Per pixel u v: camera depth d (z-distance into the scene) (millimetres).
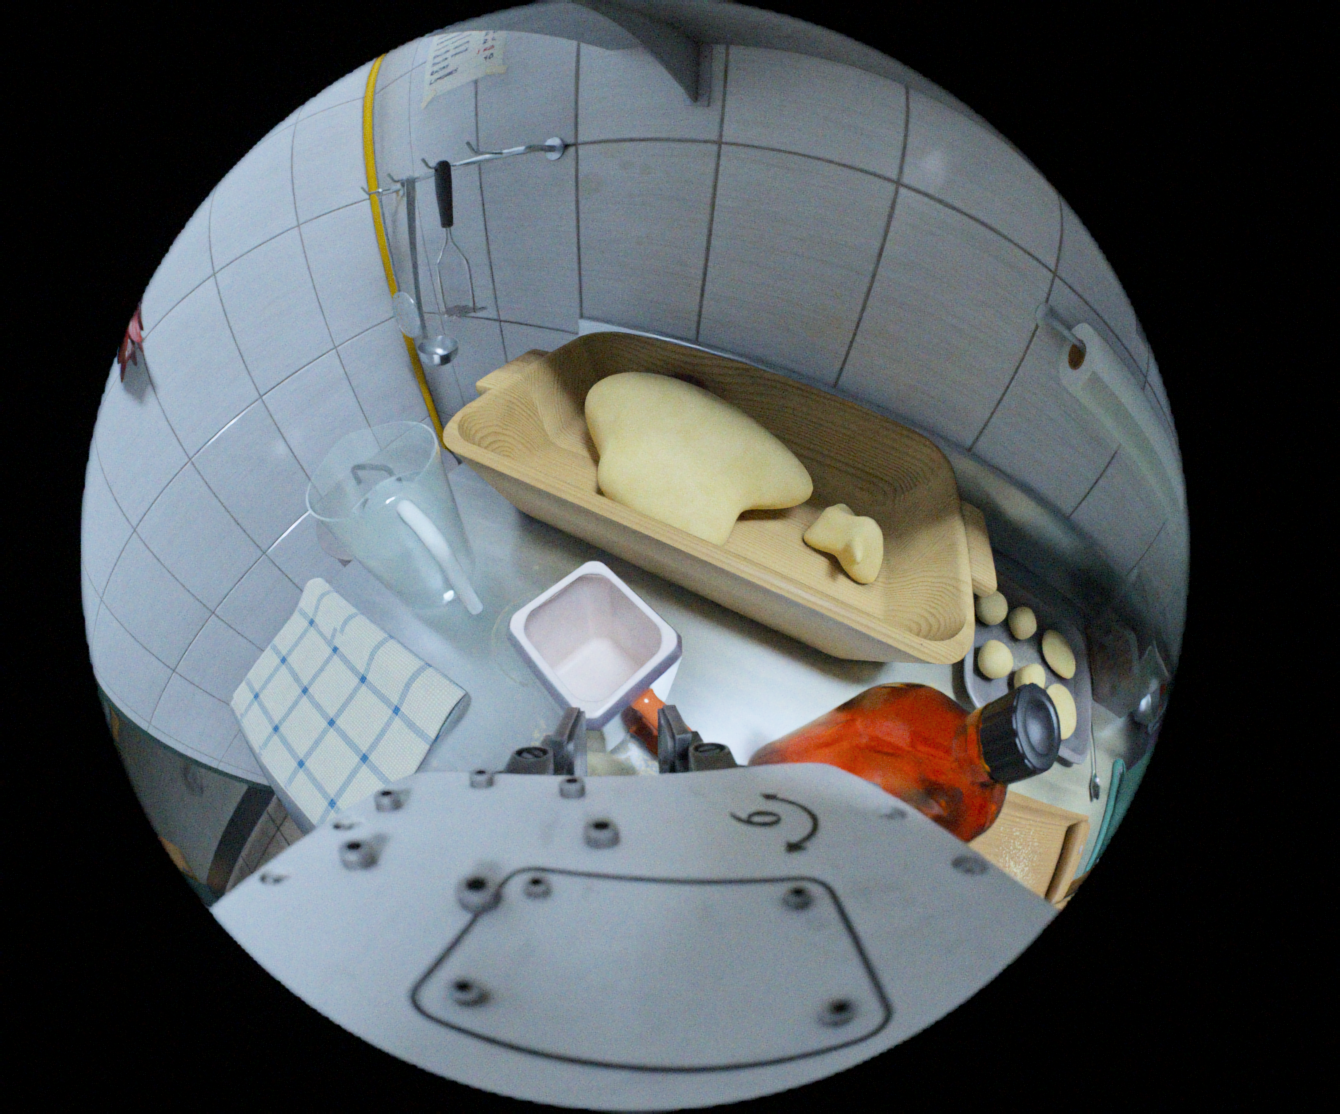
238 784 751
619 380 361
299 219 358
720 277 394
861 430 387
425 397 861
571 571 354
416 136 345
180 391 315
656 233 385
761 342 431
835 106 170
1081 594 322
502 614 324
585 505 268
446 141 350
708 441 329
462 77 233
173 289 173
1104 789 152
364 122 281
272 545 647
